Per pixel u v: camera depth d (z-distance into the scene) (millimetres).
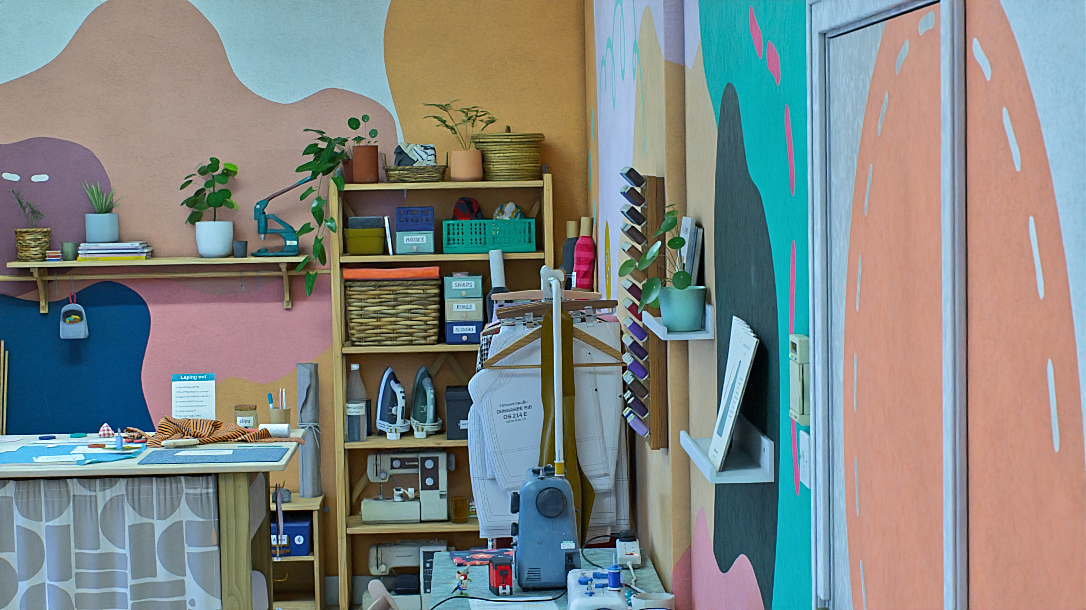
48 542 6874
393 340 8709
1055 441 2037
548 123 8996
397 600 8814
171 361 9007
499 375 6346
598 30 8057
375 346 8701
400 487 8926
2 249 8951
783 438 3823
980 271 2323
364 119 8684
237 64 8934
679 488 5500
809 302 3371
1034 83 2086
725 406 4120
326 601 9083
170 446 7245
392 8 8941
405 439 8773
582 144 9006
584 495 6317
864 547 3072
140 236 8968
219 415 9029
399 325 8699
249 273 8883
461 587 5504
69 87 8916
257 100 8947
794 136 3622
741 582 4471
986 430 2310
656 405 5524
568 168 9011
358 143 8973
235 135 8953
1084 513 1945
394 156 8982
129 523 6866
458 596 5379
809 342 3379
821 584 3348
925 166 2610
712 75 4807
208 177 8961
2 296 8964
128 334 8993
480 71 8971
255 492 7211
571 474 6253
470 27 8957
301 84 8949
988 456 2304
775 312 3891
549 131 8998
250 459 6885
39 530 6880
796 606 3709
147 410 9017
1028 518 2142
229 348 9012
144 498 6882
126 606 6888
